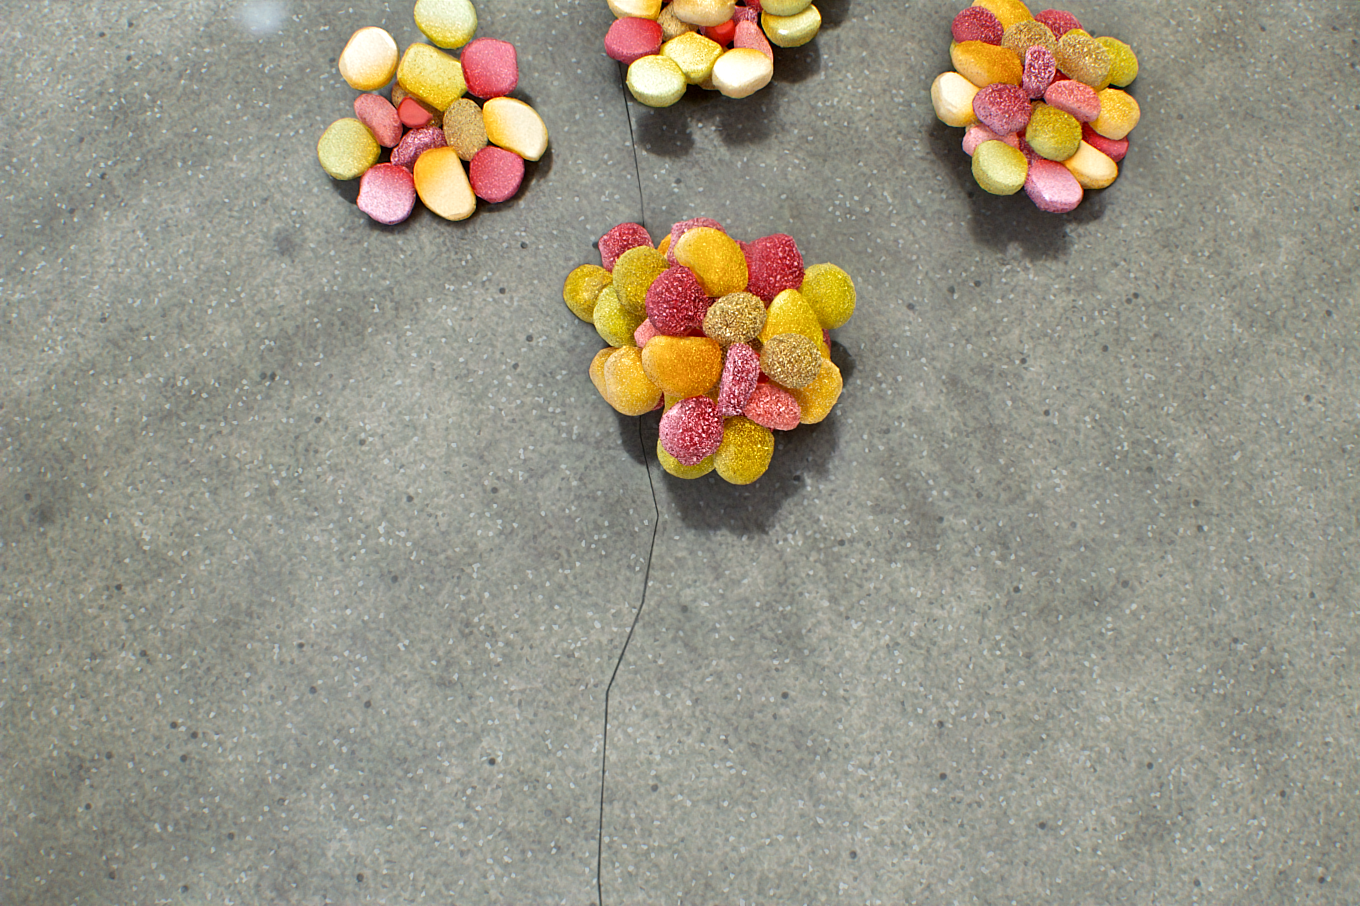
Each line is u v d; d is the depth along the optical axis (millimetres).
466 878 437
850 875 442
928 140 512
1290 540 477
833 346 489
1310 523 479
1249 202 511
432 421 476
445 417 477
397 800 443
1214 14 532
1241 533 477
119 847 435
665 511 471
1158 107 520
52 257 487
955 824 448
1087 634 466
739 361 406
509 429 477
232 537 463
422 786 444
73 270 486
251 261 489
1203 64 526
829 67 518
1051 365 490
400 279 489
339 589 460
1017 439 483
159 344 480
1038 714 458
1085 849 447
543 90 511
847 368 487
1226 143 517
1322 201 512
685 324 402
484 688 453
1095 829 449
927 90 517
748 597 464
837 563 469
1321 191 514
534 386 481
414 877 437
